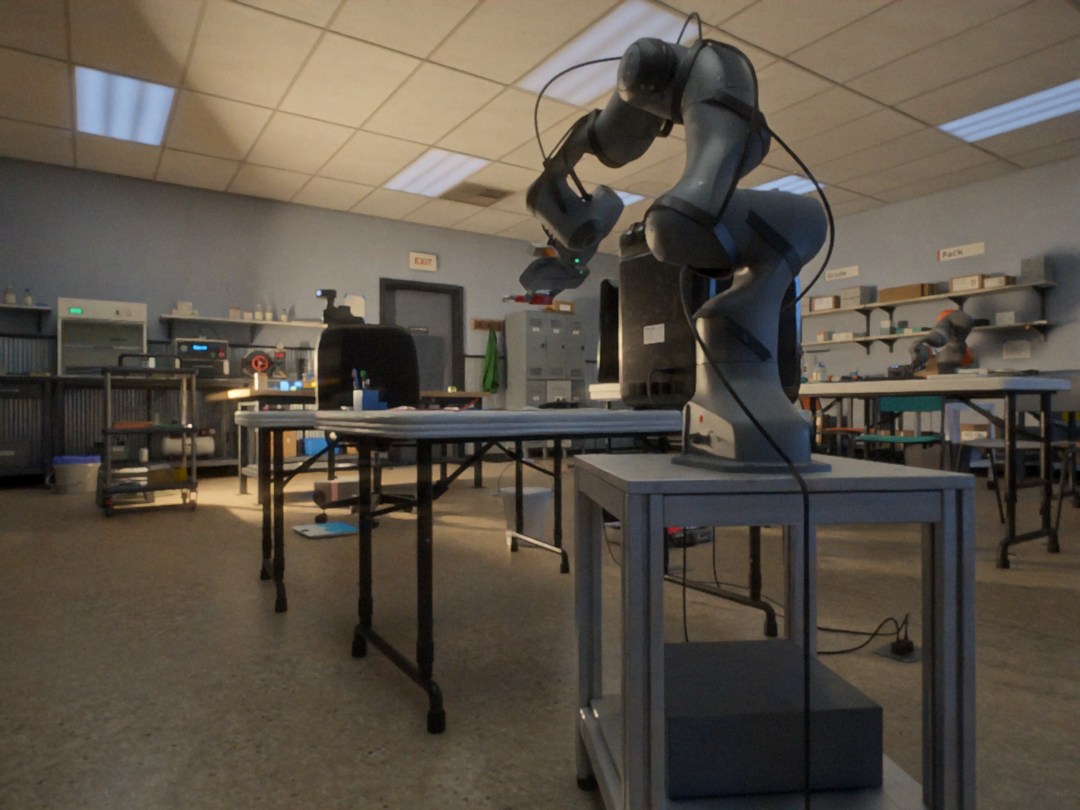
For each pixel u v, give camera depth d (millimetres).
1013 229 6170
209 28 3805
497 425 1296
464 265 8139
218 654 1723
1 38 3898
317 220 7165
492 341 8159
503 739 1275
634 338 1818
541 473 6494
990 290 6091
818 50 4066
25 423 5768
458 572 2577
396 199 6921
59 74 4317
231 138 5348
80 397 5988
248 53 4072
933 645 797
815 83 4480
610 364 2056
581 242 1421
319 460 6543
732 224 901
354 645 1699
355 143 5459
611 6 3603
